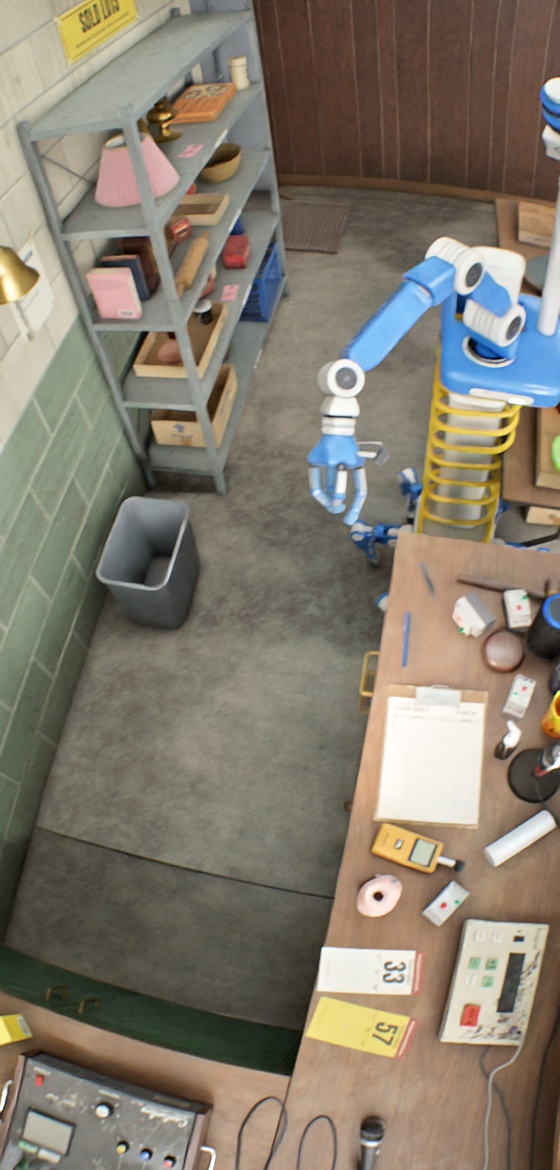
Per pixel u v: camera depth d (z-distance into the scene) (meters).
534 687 1.556
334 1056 1.189
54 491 2.283
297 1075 1.173
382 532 2.569
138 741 2.522
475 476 2.248
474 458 2.171
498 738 1.508
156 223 1.846
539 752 1.465
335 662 2.605
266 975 2.062
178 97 2.485
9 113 1.498
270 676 2.603
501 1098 1.084
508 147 3.646
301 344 3.463
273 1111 1.130
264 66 3.482
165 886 2.247
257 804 2.369
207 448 2.766
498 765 1.477
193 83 2.556
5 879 2.174
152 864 2.290
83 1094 1.088
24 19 1.404
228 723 2.527
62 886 2.266
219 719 2.538
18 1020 1.231
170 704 2.584
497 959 1.211
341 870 1.402
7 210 1.660
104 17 1.756
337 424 1.259
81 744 2.534
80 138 1.904
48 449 2.199
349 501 2.953
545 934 1.228
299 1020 1.969
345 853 1.420
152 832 2.348
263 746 2.472
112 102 1.610
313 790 2.375
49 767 2.477
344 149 3.992
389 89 3.480
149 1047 1.225
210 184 2.701
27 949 2.146
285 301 3.654
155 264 2.257
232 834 2.323
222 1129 1.113
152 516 2.675
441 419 3.133
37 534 2.214
